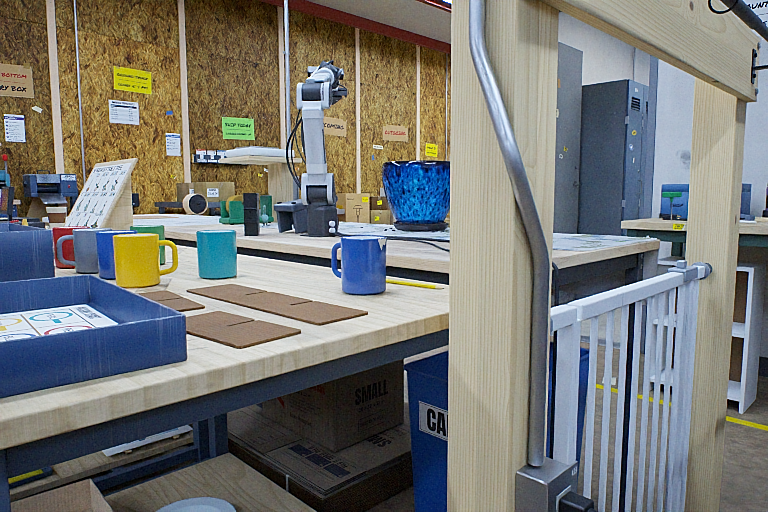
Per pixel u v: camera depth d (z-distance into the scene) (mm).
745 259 2742
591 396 857
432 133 8508
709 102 1217
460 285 644
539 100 604
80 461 1496
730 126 1191
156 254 965
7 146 4651
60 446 452
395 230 1796
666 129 2961
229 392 561
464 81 616
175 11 5574
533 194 610
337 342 609
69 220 2168
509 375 605
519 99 576
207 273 1037
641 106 4475
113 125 5242
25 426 400
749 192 2575
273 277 1065
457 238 641
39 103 4794
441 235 1598
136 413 495
